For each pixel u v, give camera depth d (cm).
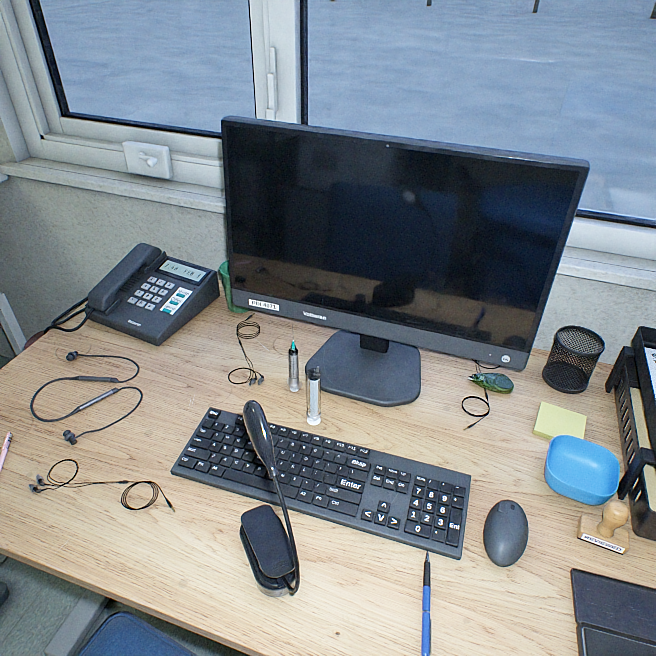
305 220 84.2
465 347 86.7
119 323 105.6
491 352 85.6
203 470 78.5
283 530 67.5
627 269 99.4
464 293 81.6
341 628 62.8
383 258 83.1
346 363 98.4
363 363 98.5
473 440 86.2
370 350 101.6
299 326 109.9
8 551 70.1
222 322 110.5
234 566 68.6
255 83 111.3
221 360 100.8
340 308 90.7
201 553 69.9
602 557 70.6
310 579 67.4
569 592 66.7
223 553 70.0
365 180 77.6
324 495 75.8
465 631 62.8
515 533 69.7
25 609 134.3
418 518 72.6
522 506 76.5
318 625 63.0
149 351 102.6
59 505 75.2
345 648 61.1
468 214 75.1
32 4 119.1
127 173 132.6
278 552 64.1
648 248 101.3
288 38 100.9
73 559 68.9
